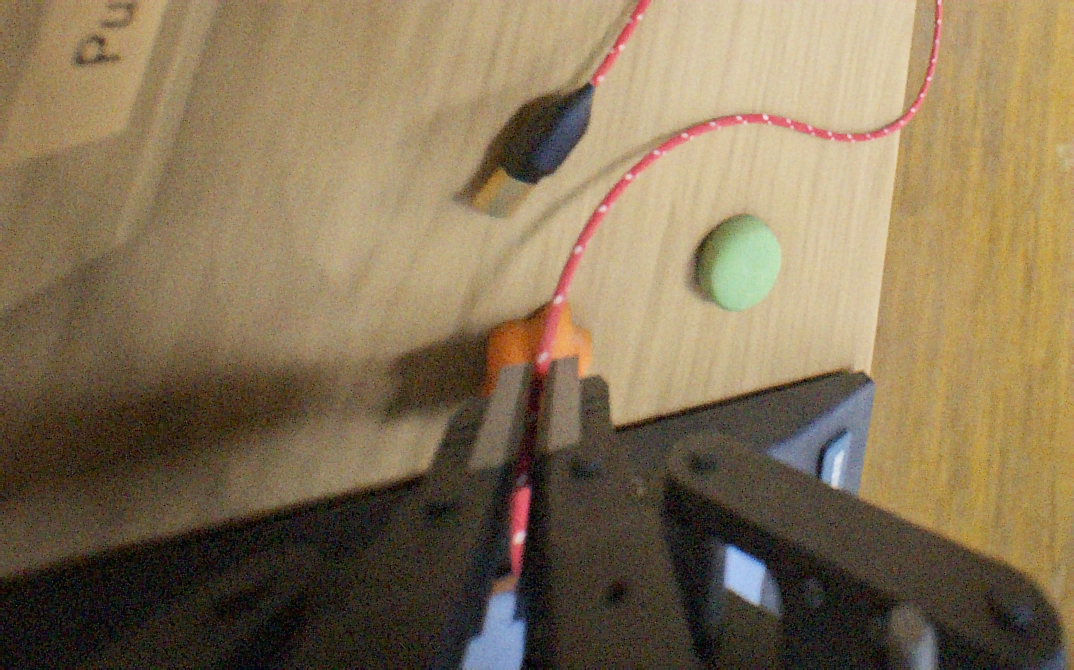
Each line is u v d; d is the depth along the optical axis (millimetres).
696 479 68
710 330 152
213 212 93
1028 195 1834
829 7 182
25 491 81
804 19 175
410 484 109
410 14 111
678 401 145
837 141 183
